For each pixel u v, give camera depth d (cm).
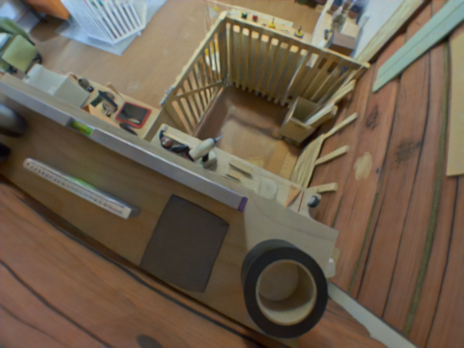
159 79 216.5
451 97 48.0
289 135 187.5
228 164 100.0
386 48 100.5
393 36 93.6
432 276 34.9
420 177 49.1
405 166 56.0
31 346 9.8
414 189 49.4
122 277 21.1
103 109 122.5
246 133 195.5
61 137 30.0
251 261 21.0
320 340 26.9
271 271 24.1
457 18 52.1
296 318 18.8
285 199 94.5
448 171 40.3
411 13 80.0
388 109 78.2
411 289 39.0
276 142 192.2
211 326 19.8
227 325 21.3
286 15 242.6
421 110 58.1
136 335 14.3
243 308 23.0
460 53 47.7
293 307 20.7
